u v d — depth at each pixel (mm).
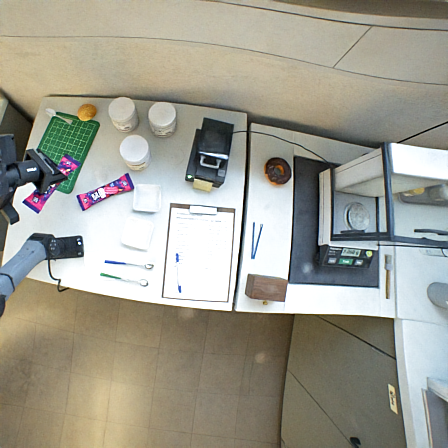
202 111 823
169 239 738
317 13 375
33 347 1475
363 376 823
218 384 1443
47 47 593
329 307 701
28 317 1515
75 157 787
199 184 743
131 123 754
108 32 489
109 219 753
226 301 705
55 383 1431
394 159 464
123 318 1530
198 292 709
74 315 1527
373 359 794
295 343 1341
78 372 1450
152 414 1401
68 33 494
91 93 839
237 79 672
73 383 1434
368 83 564
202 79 700
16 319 1510
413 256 731
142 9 421
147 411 1405
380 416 749
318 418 1018
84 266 725
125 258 731
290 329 1513
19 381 1429
